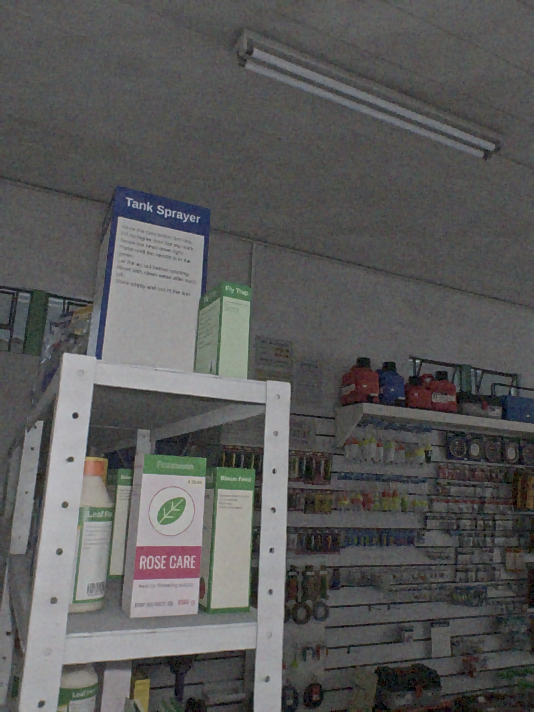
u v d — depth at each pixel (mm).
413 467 3702
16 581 916
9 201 2925
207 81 2178
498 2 1779
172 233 1048
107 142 2591
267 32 1934
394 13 1836
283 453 753
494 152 2546
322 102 2268
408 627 3390
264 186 2915
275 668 691
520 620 3764
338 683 3180
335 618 3249
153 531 719
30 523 1337
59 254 2985
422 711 3102
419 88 2168
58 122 2462
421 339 3975
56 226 3007
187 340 1017
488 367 4210
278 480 742
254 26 1911
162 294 1017
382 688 3108
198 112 2359
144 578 703
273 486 737
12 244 2890
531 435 4170
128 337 976
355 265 3830
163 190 2989
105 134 2532
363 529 3445
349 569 3326
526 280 3994
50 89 2257
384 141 2500
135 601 692
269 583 709
